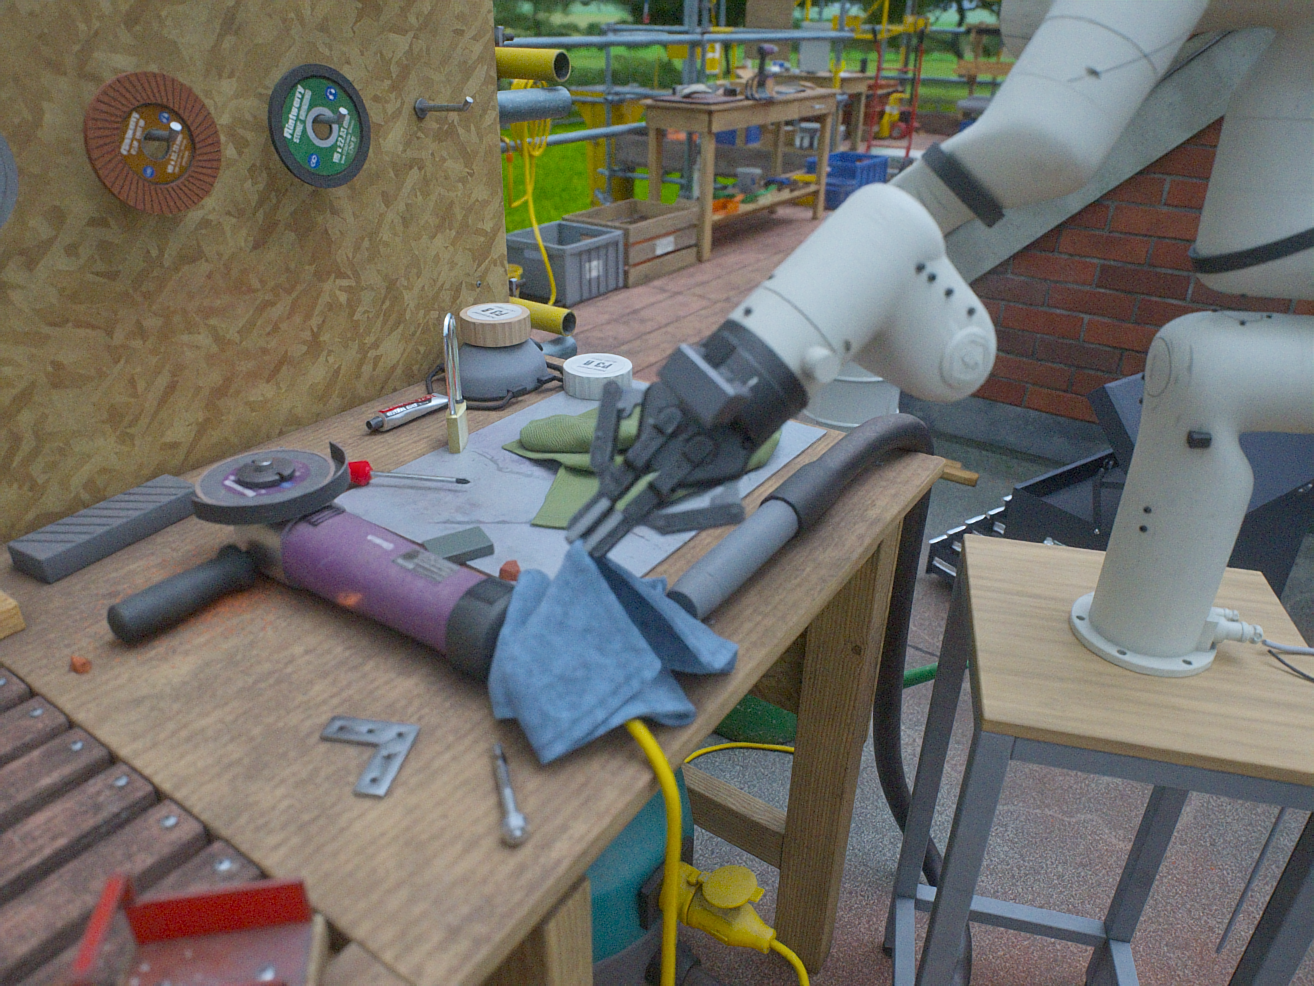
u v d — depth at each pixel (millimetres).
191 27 813
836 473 859
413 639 686
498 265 1220
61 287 783
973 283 2616
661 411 582
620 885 945
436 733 597
